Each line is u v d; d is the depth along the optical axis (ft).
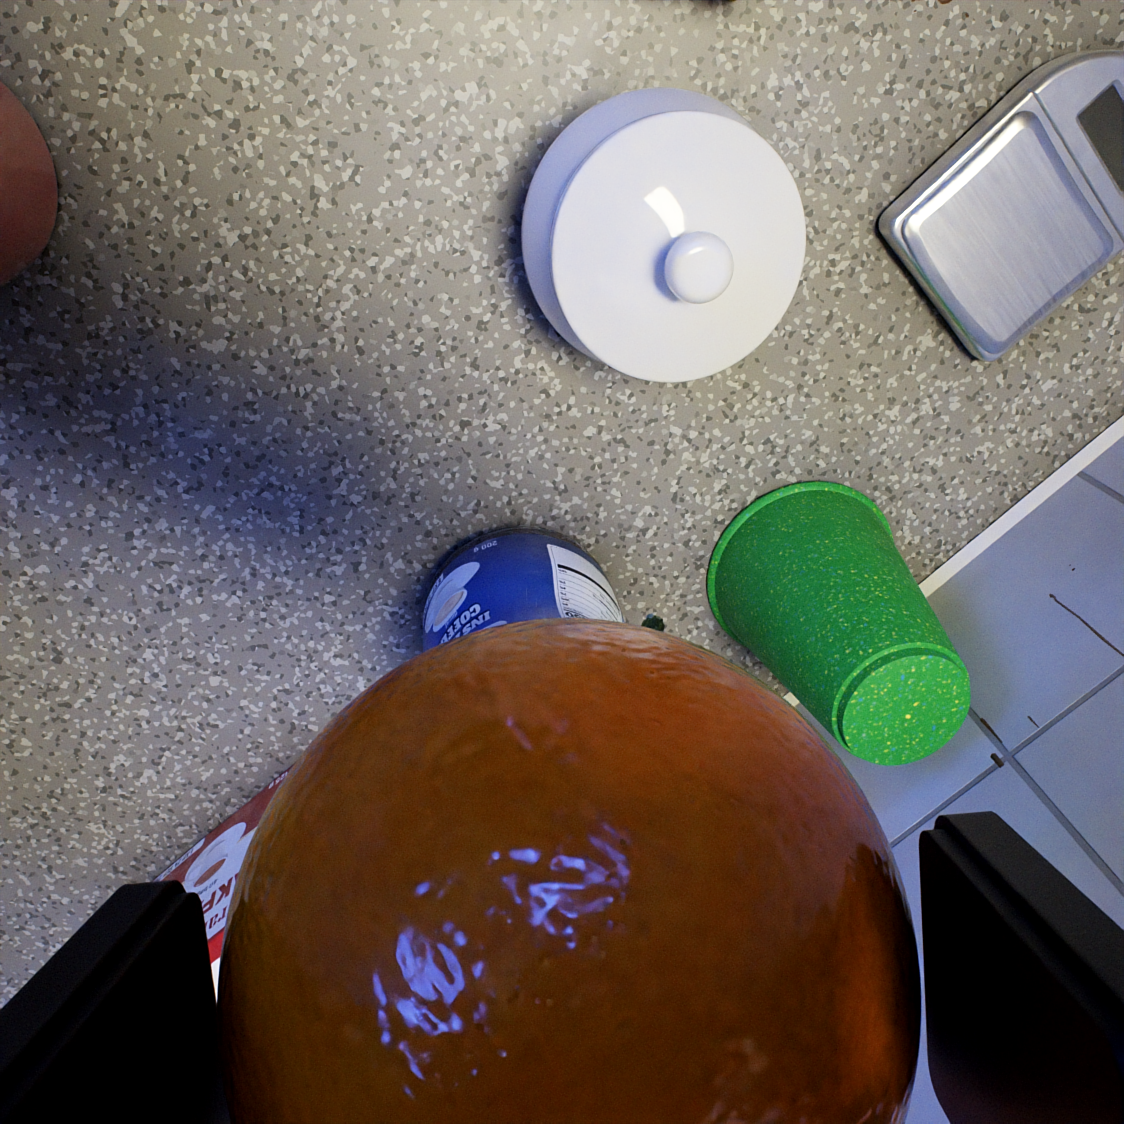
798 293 1.212
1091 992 0.228
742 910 0.260
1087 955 0.236
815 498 1.305
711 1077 0.245
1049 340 1.289
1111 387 1.333
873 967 0.280
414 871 0.263
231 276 1.110
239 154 1.056
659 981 0.247
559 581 1.168
